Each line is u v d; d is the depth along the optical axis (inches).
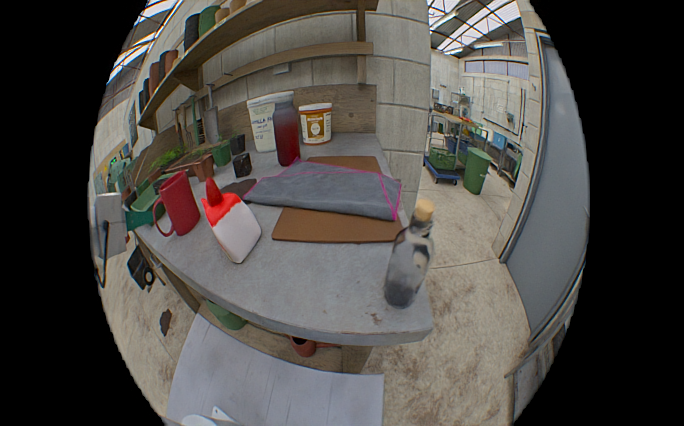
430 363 24.73
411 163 32.15
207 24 12.64
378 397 5.50
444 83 187.65
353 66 24.99
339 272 7.55
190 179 18.39
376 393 5.71
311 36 22.68
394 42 21.69
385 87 26.09
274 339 24.54
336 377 6.64
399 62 23.36
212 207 7.05
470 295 35.28
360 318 5.77
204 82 26.19
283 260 8.10
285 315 5.83
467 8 58.82
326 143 24.23
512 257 34.62
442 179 94.31
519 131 77.13
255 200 12.04
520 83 56.27
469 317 30.21
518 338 15.52
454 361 22.78
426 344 28.76
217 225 6.87
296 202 11.18
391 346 30.36
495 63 87.54
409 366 25.64
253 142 29.76
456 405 13.49
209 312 25.61
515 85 65.16
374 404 5.20
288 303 6.27
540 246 19.31
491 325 25.02
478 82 130.86
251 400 4.75
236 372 5.87
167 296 30.79
